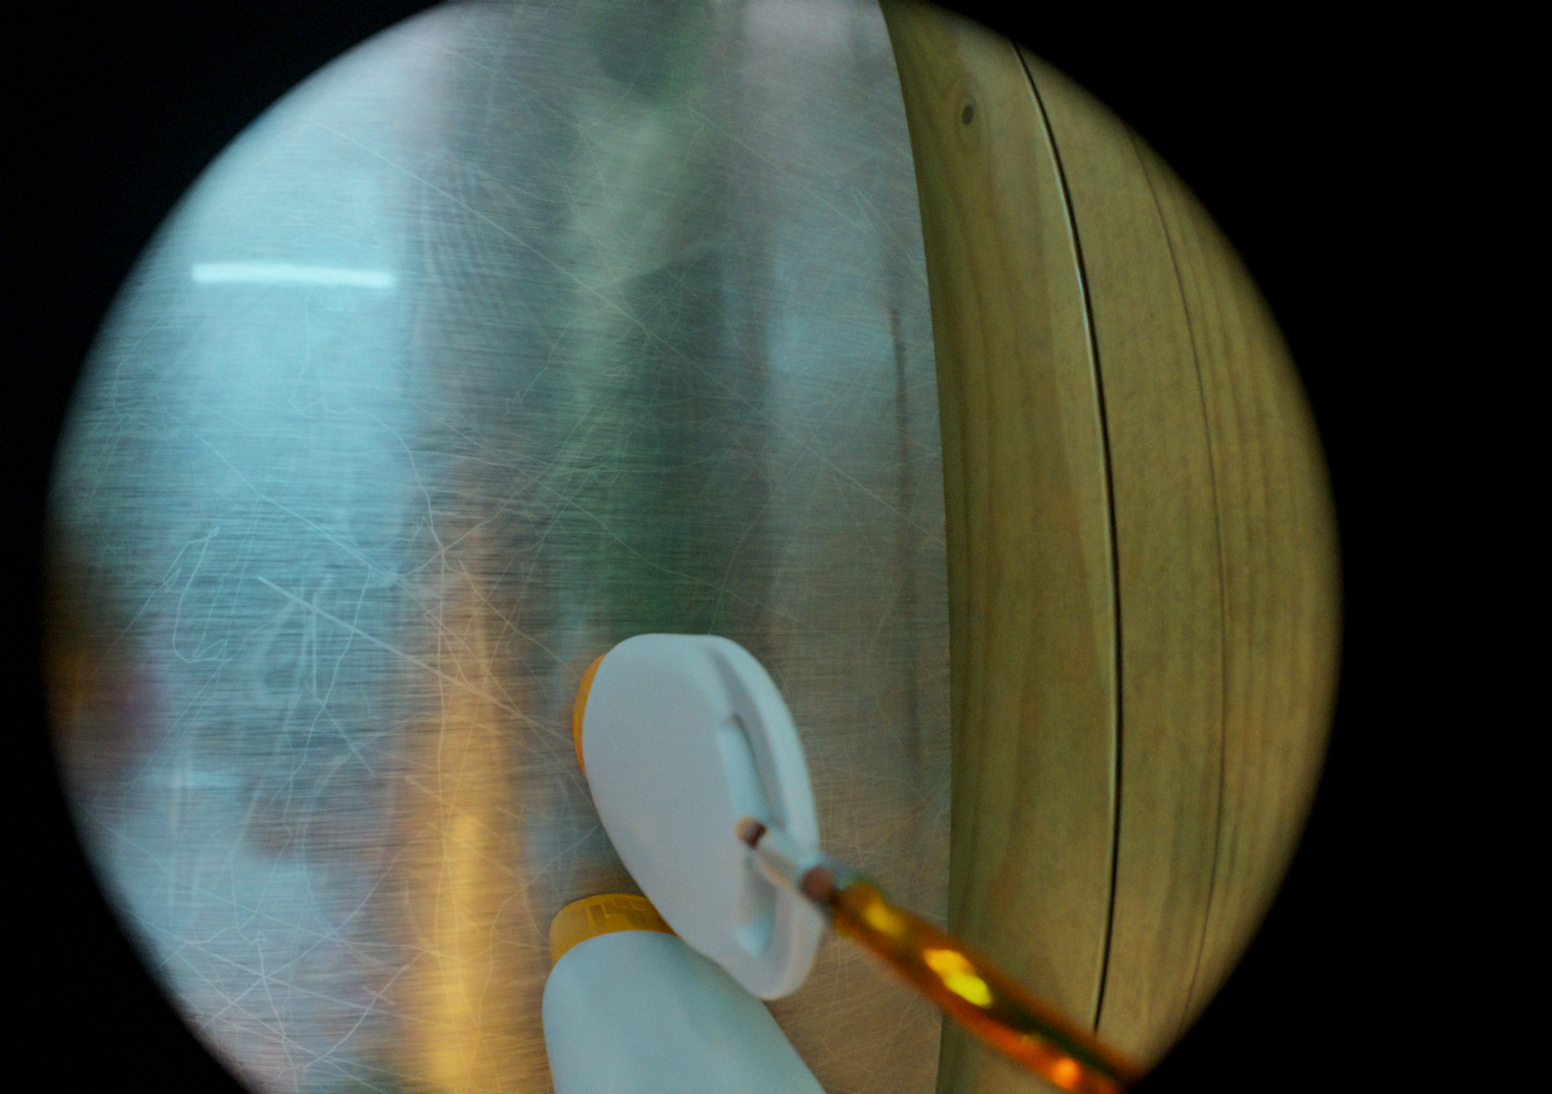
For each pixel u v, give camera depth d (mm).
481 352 150
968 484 217
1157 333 142
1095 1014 156
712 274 173
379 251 142
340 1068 129
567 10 161
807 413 182
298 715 132
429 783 141
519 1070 144
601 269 162
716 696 75
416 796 140
